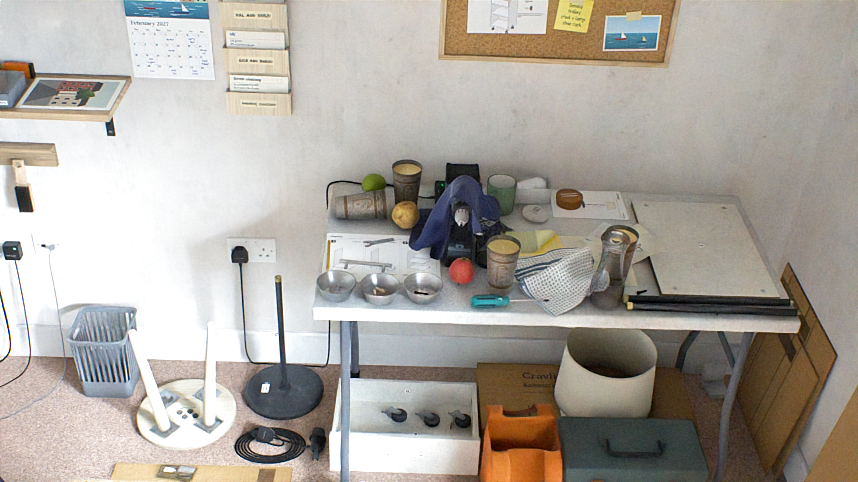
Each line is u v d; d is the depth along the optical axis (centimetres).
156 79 271.0
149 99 274.4
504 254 235.9
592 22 261.9
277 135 281.2
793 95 275.5
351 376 322.2
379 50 266.7
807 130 281.9
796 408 283.1
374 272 250.4
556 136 282.3
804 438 286.5
